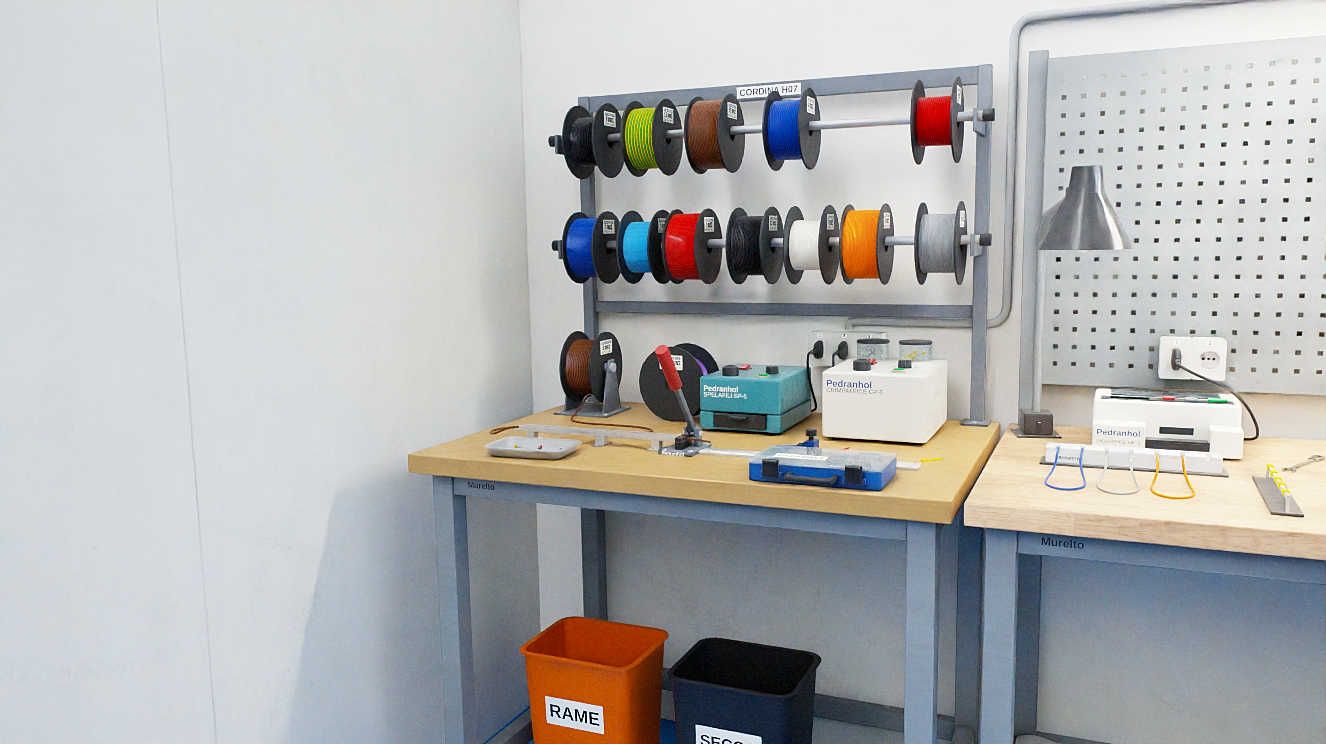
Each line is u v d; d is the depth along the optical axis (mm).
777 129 2280
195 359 1841
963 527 2362
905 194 2416
